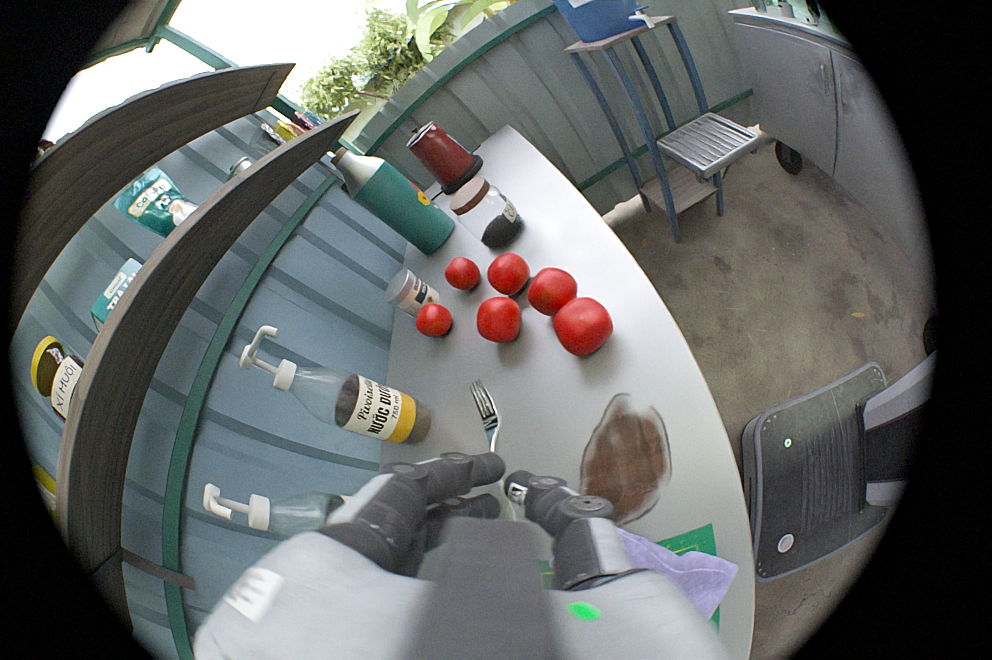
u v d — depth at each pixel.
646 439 0.198
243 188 0.307
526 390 0.318
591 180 1.134
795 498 0.193
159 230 0.209
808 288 0.457
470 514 0.132
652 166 1.071
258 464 0.333
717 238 0.847
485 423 0.330
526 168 0.587
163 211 0.207
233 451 0.312
